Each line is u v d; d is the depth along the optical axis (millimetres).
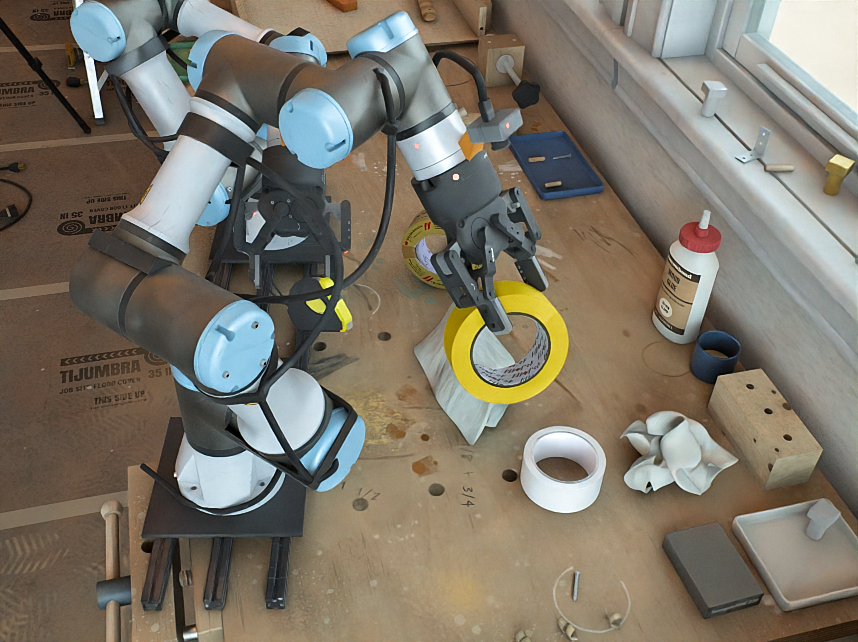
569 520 1118
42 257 2836
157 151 1188
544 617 1019
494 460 1184
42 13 4134
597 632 1008
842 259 1094
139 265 755
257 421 857
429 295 1426
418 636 997
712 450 1165
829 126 1219
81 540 2081
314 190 1104
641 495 1150
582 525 1113
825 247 1111
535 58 2007
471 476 1163
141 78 1225
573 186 1663
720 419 1234
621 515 1126
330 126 732
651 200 1583
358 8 2176
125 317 750
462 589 1041
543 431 1162
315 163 761
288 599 1025
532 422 1236
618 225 1584
